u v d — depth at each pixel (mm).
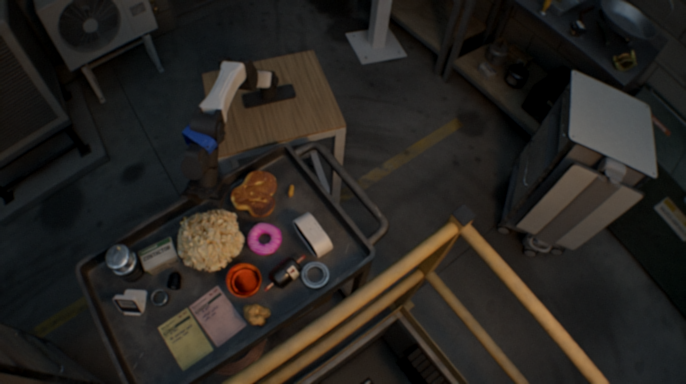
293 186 1286
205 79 1515
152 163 2296
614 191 1367
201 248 1072
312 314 1758
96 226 2069
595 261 2078
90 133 2306
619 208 1440
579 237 1710
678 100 1821
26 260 1933
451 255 2078
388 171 2329
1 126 1690
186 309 1080
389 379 2291
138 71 2696
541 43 2474
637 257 2038
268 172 1260
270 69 1552
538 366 1782
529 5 1841
